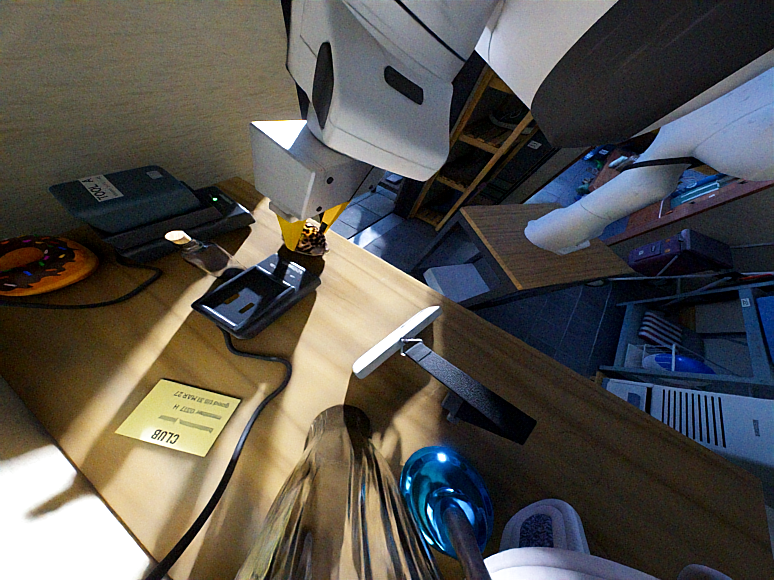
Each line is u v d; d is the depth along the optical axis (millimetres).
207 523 153
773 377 682
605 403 237
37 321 206
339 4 67
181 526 150
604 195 424
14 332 199
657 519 188
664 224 1225
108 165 273
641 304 1422
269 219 318
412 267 1073
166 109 270
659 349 1133
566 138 112
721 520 194
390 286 283
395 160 89
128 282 239
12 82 190
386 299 271
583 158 2585
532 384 238
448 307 277
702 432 691
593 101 89
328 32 68
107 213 195
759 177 284
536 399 229
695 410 741
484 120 1051
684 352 1144
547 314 1274
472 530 122
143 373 195
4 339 195
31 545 119
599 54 80
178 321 223
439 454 180
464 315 274
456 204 1259
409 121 81
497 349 255
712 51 68
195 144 320
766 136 261
